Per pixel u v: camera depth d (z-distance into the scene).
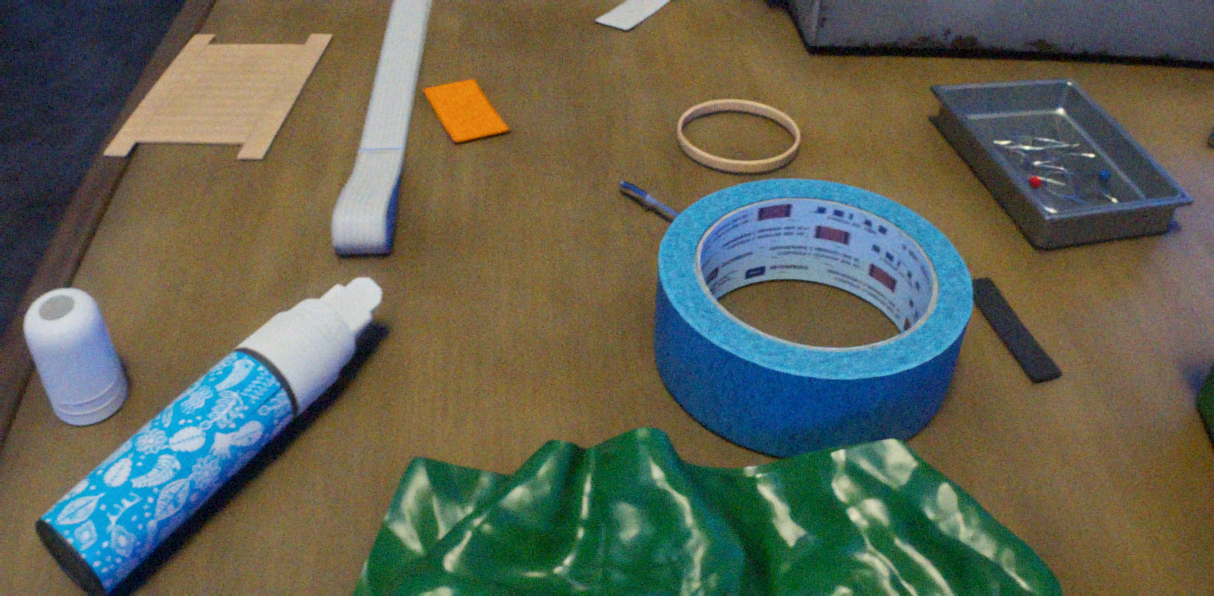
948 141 0.477
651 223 0.423
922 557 0.276
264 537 0.298
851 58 0.539
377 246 0.398
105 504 0.269
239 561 0.290
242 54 0.532
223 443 0.297
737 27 0.564
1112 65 0.549
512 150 0.463
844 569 0.277
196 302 0.380
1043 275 0.400
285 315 0.332
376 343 0.366
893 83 0.519
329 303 0.342
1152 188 0.433
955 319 0.323
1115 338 0.371
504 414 0.340
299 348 0.324
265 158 0.457
